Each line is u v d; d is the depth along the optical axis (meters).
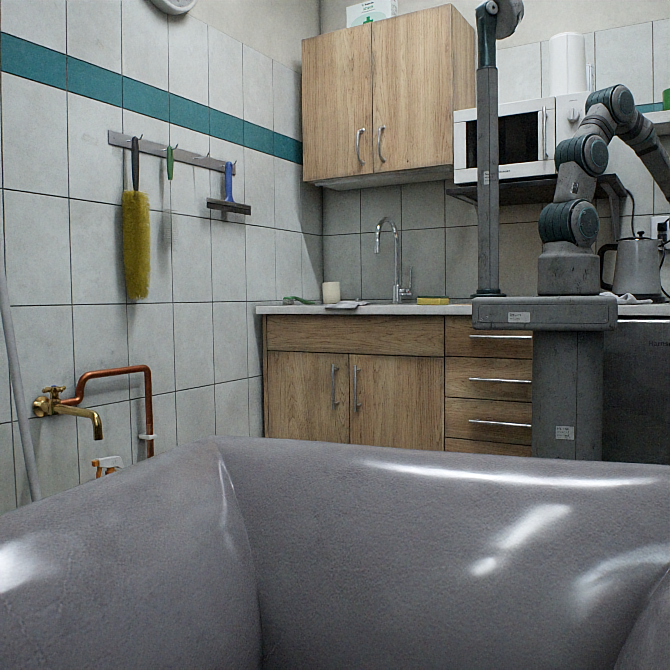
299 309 2.367
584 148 1.513
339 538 0.667
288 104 2.669
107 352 1.870
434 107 2.333
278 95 2.603
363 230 2.826
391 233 2.759
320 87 2.571
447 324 2.120
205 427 2.256
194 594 0.586
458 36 2.350
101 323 1.848
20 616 0.452
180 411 2.144
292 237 2.717
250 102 2.442
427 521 0.649
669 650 0.430
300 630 0.649
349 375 2.322
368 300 2.834
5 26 1.554
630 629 0.561
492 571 0.601
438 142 2.333
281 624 0.662
